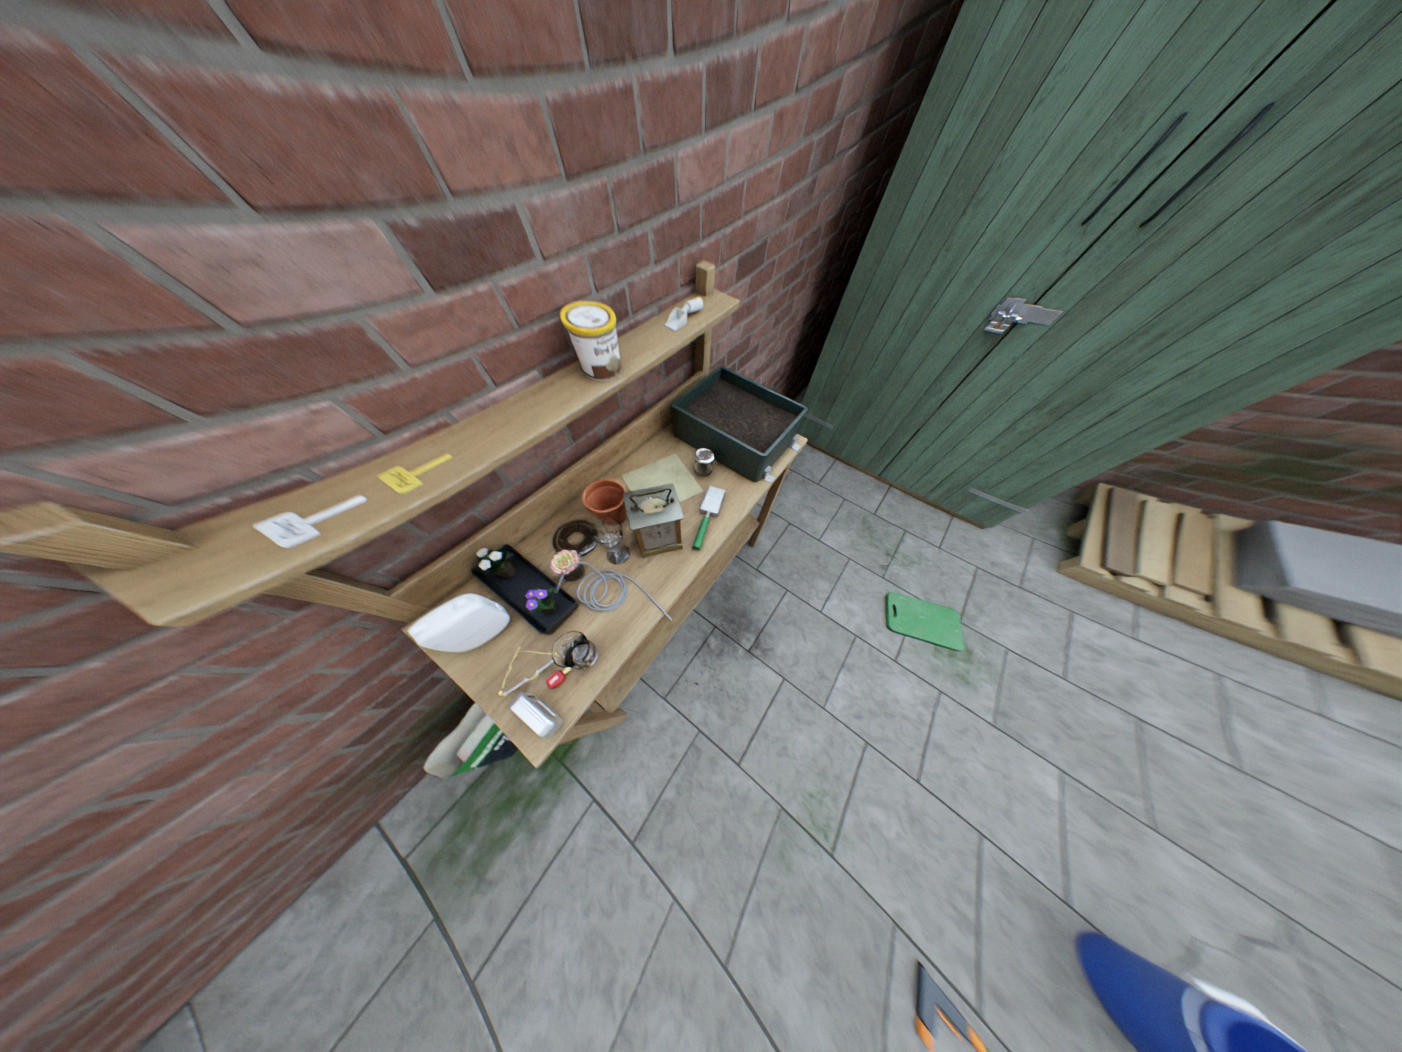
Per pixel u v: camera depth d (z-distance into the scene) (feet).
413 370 1.847
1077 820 4.496
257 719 2.357
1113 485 7.202
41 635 1.641
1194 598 5.802
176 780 2.293
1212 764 4.976
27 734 1.807
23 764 1.867
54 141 1.215
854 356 5.800
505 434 2.040
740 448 3.119
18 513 1.390
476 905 3.763
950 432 5.771
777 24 2.758
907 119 5.402
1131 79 3.516
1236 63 3.368
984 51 3.726
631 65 2.060
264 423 1.610
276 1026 3.538
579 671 2.337
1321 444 5.977
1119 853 4.403
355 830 3.862
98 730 1.928
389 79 1.484
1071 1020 3.789
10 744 1.801
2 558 1.497
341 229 1.509
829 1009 3.594
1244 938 4.237
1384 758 5.234
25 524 1.372
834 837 4.140
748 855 3.998
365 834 4.023
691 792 4.244
